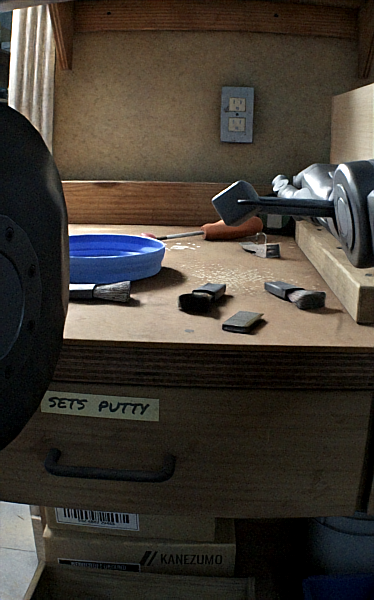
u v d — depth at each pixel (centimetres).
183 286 75.0
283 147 125.7
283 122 124.5
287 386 55.6
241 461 58.4
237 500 59.5
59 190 24.4
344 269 68.4
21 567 147.8
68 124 124.8
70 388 56.8
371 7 105.4
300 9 116.8
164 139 125.5
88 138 125.5
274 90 123.0
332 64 121.4
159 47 121.0
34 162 22.5
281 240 110.8
